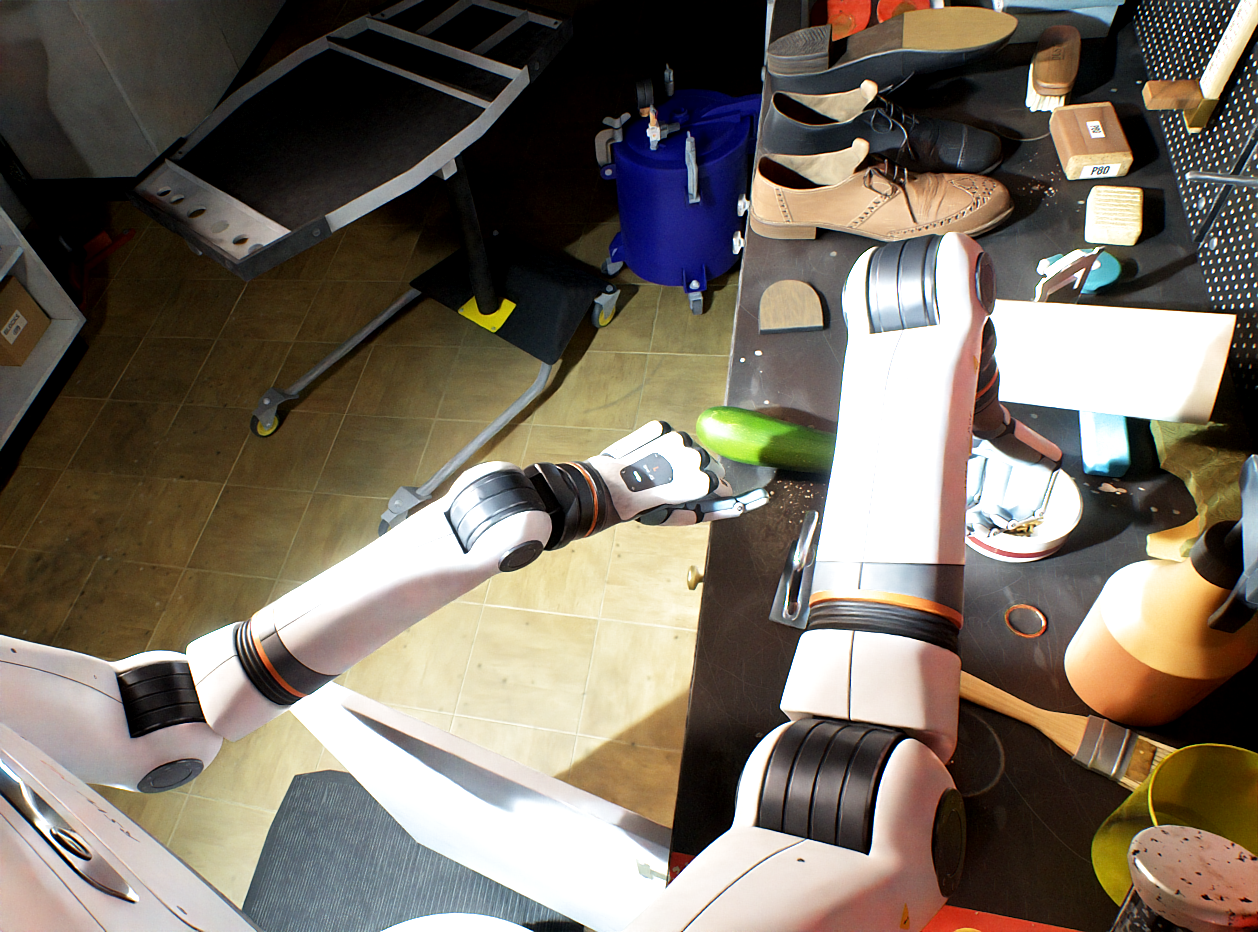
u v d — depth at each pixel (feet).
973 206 3.193
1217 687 2.248
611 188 8.323
